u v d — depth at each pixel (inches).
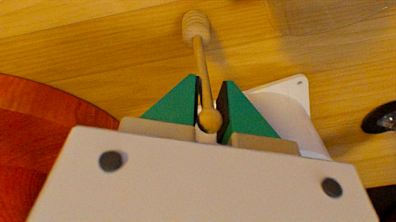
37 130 8.61
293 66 8.73
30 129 8.54
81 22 7.03
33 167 10.20
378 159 13.97
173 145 2.84
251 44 7.96
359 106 10.55
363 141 12.53
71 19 6.94
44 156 9.72
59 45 7.49
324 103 10.25
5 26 6.94
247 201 2.57
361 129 11.77
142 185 2.45
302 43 8.08
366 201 2.88
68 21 6.98
